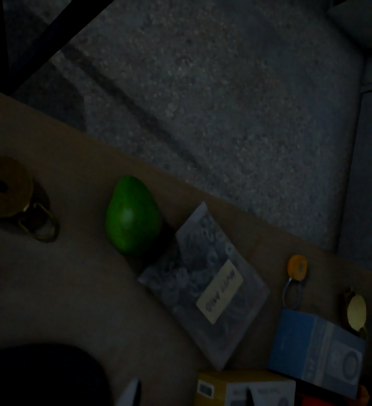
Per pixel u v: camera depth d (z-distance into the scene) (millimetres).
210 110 1606
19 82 967
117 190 453
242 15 1740
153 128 1449
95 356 454
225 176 1629
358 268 752
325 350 589
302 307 657
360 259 1883
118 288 475
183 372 519
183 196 536
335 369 600
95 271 460
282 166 1826
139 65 1432
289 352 587
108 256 470
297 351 578
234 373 548
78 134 459
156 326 501
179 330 519
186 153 1526
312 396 613
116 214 434
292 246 652
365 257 1881
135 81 1419
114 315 470
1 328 401
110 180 477
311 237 1911
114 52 1379
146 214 434
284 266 638
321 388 632
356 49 2229
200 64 1591
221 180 1616
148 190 463
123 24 1406
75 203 452
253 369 588
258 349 596
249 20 1763
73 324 442
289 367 576
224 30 1675
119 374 469
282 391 540
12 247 411
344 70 2151
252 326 592
